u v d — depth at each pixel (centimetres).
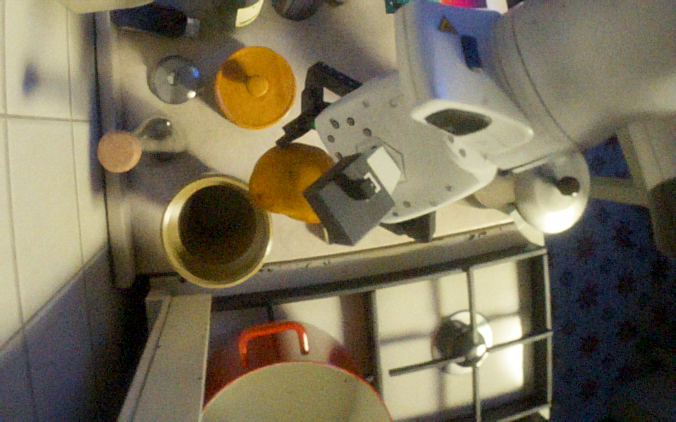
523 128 20.1
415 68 21.0
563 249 141.8
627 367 133.1
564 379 133.3
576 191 38.3
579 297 138.6
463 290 57.6
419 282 57.8
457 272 54.9
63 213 39.5
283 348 44.3
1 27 31.2
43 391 28.9
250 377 51.5
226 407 50.8
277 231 57.9
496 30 22.4
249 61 51.5
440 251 58.6
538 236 58.8
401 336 56.6
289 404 50.9
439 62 20.8
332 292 54.5
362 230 25.6
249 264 44.3
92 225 47.8
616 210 144.0
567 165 41.0
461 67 20.9
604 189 82.2
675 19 14.3
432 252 58.5
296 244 57.6
